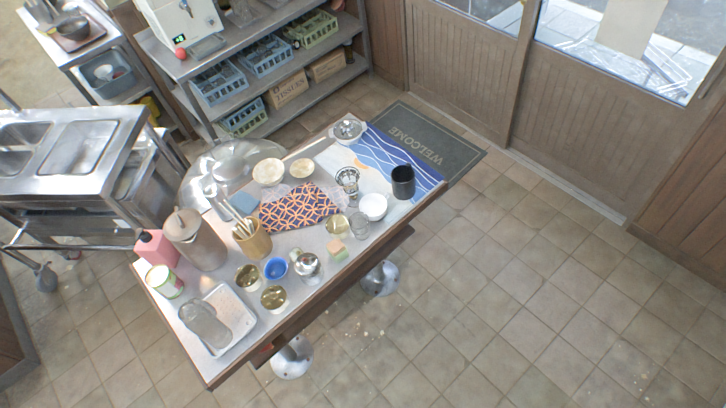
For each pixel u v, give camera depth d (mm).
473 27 2305
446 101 2902
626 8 1714
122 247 2121
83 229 2222
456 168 2696
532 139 2569
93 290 2478
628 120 2000
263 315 1296
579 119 2215
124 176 2223
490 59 2369
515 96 2381
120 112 1938
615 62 3103
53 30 2505
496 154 2733
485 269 2290
